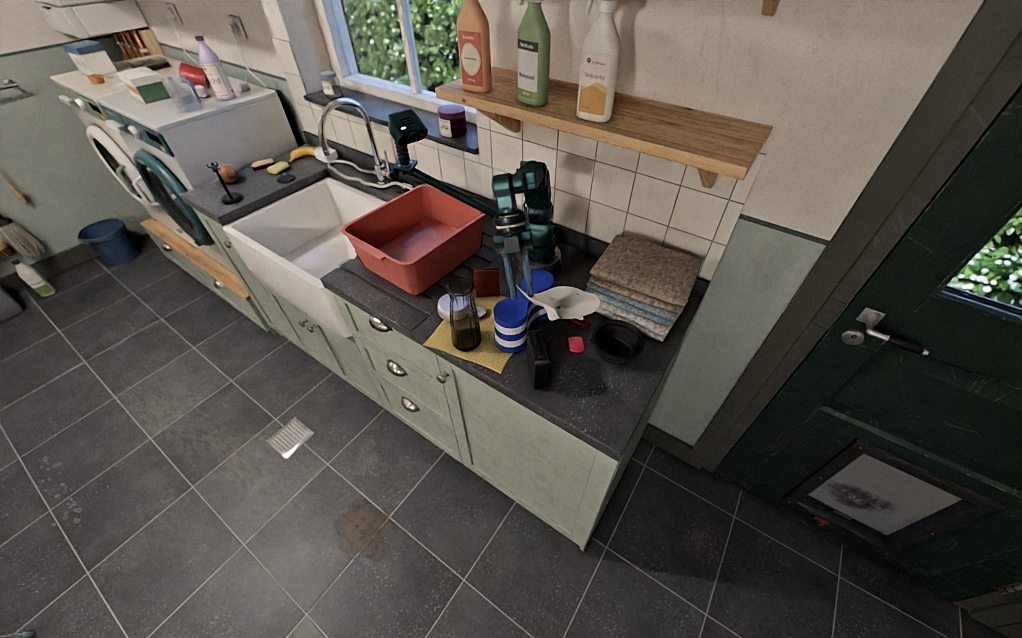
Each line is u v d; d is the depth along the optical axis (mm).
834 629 1400
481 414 1273
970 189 782
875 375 1123
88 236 2675
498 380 1030
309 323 1741
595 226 1341
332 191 1864
